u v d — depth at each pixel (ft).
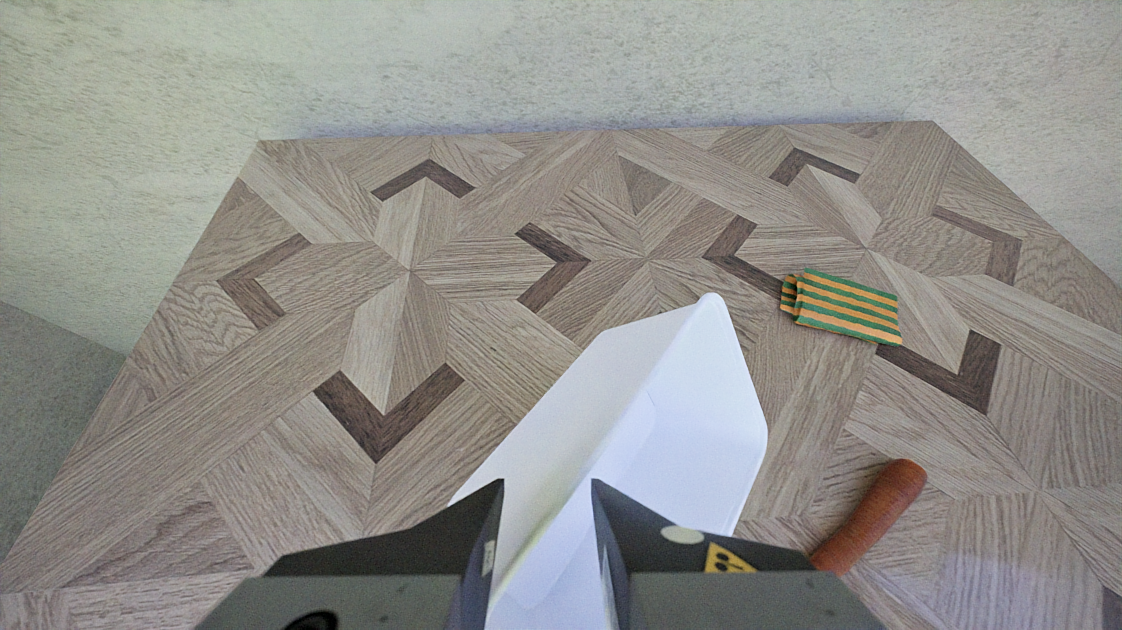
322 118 2.035
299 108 1.981
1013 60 2.068
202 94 1.886
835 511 1.047
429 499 1.042
